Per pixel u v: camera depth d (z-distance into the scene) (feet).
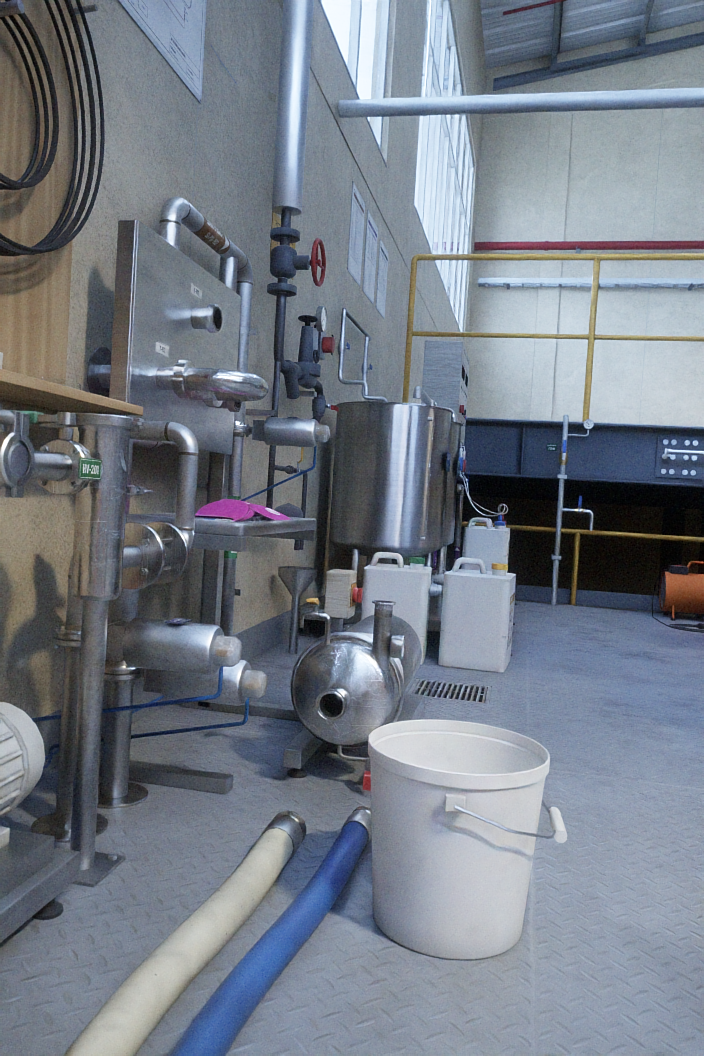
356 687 5.528
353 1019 3.185
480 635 10.026
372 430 11.499
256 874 3.952
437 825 3.588
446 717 7.756
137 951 3.557
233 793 5.473
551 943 3.833
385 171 16.185
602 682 9.813
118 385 5.549
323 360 12.420
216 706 7.463
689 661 11.639
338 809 5.306
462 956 3.634
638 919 4.114
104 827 4.763
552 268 37.686
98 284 5.945
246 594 9.634
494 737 4.313
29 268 5.046
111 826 4.830
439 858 3.600
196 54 7.280
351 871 4.297
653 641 13.293
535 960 3.681
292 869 4.419
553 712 8.206
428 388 15.640
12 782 3.730
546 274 37.745
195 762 6.044
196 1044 2.758
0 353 4.824
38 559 5.436
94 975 3.367
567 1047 3.101
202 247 7.718
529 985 3.486
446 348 15.557
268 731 6.942
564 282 36.858
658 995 3.475
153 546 4.571
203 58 7.433
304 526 6.924
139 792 5.336
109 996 3.236
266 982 3.228
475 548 15.163
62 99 5.271
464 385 16.503
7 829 3.734
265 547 10.227
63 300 5.428
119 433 4.140
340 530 11.826
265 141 9.236
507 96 11.537
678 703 8.956
